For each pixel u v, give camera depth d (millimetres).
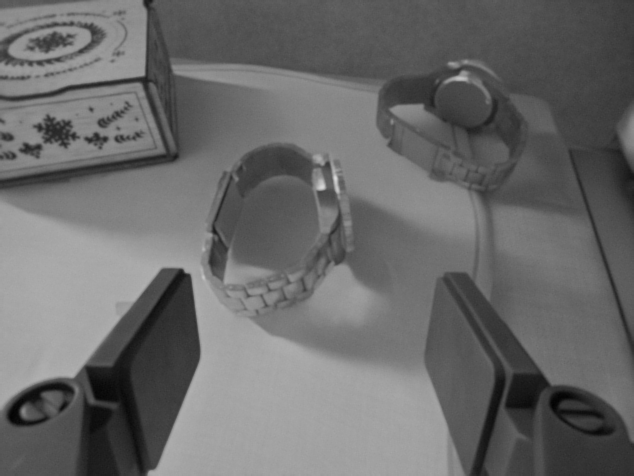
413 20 338
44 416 61
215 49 396
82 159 230
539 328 178
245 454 144
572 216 221
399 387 160
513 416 69
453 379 90
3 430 58
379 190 231
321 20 354
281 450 145
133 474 79
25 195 230
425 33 344
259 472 141
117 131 222
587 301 187
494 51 344
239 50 391
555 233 213
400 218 217
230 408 154
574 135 389
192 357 106
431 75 250
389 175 241
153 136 230
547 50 335
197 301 185
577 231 214
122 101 210
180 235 211
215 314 181
